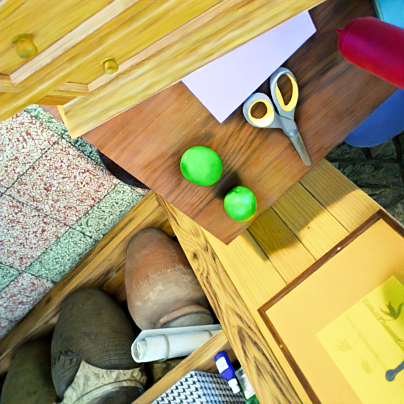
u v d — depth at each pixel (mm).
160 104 454
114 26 50
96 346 1315
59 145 1239
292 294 963
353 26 433
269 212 1128
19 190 1288
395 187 1232
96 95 76
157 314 1230
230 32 66
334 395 807
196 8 59
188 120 486
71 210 1433
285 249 1042
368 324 825
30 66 53
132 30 51
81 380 1234
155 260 1304
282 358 921
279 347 912
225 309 1072
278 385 892
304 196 1076
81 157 1301
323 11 461
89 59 55
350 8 474
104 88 75
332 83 545
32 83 58
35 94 59
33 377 1482
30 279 1582
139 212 1504
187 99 465
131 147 477
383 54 398
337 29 481
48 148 1230
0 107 61
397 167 1257
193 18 62
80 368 1241
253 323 1000
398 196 1221
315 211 1034
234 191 576
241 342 998
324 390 823
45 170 1278
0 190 1259
